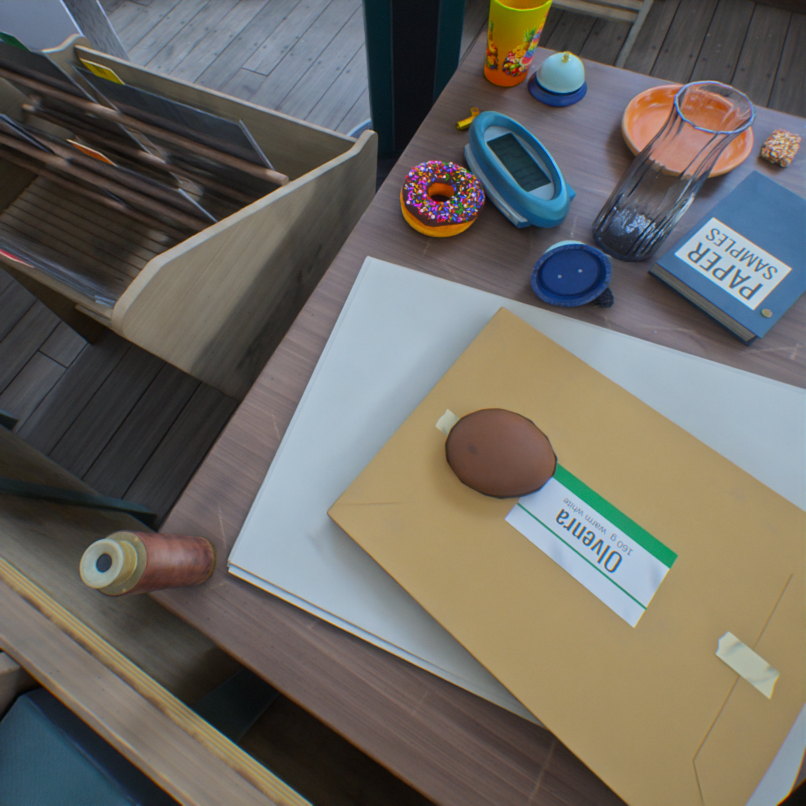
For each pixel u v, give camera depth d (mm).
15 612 470
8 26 1201
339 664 455
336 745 651
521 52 697
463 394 520
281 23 2295
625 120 667
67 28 1249
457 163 697
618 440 486
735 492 456
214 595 490
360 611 465
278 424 559
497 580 444
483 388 520
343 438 538
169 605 489
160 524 1386
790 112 1806
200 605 487
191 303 654
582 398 507
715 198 634
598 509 460
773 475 482
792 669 394
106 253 1109
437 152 709
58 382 1601
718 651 405
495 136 651
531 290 602
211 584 494
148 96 733
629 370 541
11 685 412
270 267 809
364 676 449
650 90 687
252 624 476
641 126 686
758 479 482
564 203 586
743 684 394
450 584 446
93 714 394
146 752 386
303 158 1068
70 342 1660
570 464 480
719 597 422
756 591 421
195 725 452
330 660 457
